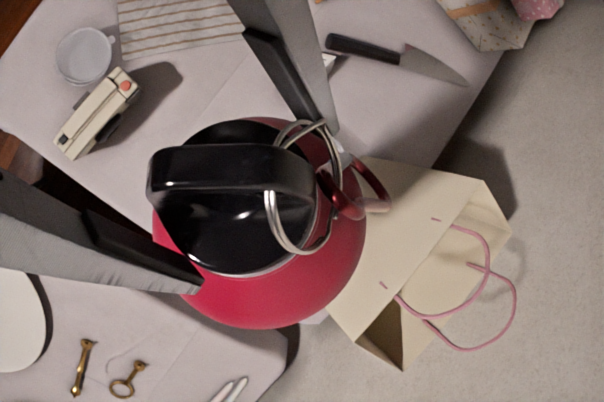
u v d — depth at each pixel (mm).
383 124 612
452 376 446
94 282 53
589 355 312
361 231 115
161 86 463
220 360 603
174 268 70
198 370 591
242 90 510
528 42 700
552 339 364
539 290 418
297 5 51
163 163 53
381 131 613
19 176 965
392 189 480
